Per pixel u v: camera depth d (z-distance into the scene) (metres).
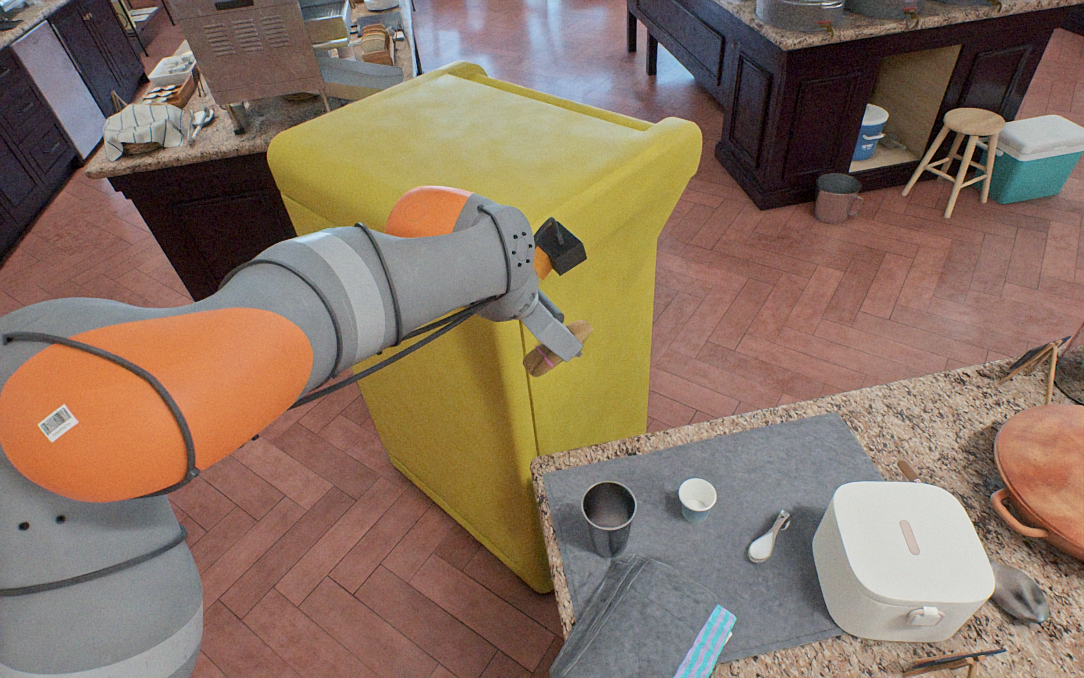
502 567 2.013
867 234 3.149
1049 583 0.957
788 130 3.105
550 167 1.275
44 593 0.433
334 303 0.539
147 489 0.406
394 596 1.972
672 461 1.173
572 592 1.006
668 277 3.031
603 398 1.703
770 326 2.722
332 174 1.352
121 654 0.443
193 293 2.876
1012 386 1.239
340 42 2.331
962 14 2.790
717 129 4.130
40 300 3.343
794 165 3.252
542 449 1.488
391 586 1.998
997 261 2.911
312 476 2.341
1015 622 0.921
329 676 1.813
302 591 2.011
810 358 2.564
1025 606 0.931
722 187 3.594
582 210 1.195
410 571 2.030
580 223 1.208
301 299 0.511
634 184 1.296
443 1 6.964
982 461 1.122
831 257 3.038
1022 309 2.667
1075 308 2.645
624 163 1.267
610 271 1.404
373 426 2.496
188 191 2.554
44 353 0.391
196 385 0.408
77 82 4.631
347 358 0.570
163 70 2.966
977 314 2.668
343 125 1.512
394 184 1.269
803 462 1.147
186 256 2.746
